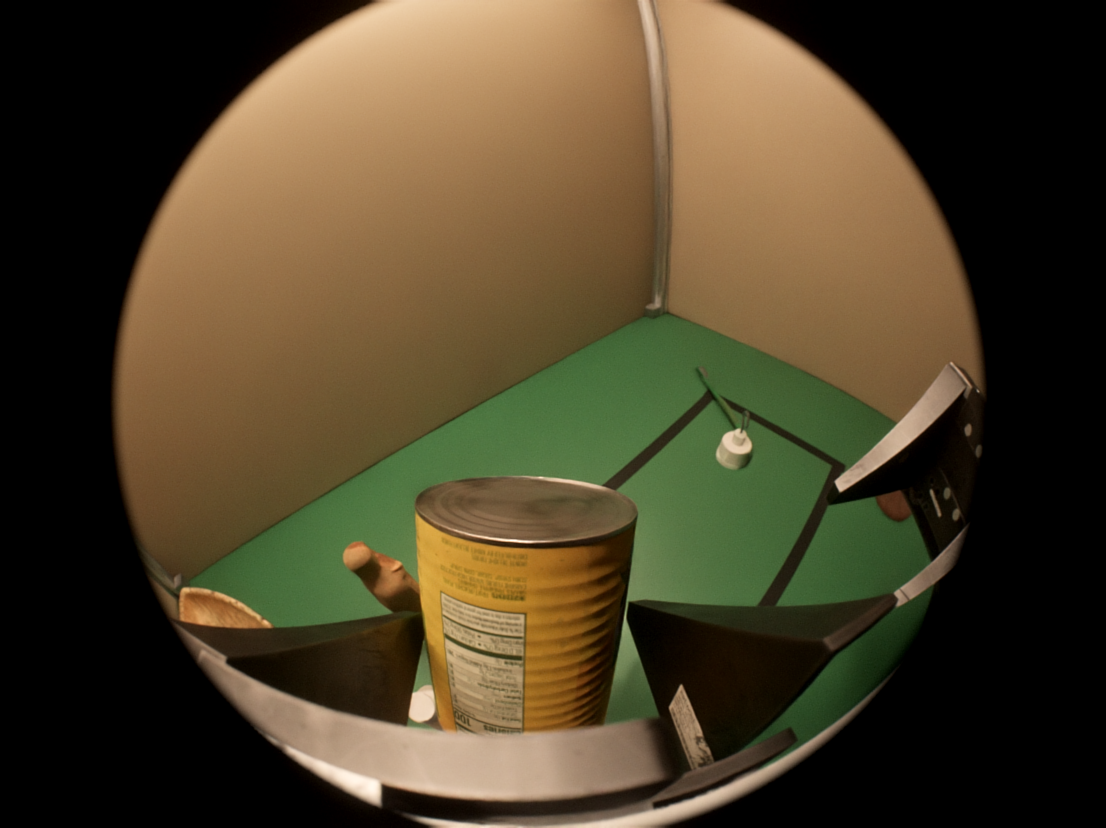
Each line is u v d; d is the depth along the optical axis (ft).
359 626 0.223
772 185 1.530
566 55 1.210
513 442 1.745
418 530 0.316
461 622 0.271
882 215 1.059
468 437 1.802
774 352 2.099
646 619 0.305
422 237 1.346
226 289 0.882
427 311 1.534
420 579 0.321
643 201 2.092
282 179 0.842
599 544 0.281
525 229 1.657
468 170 1.312
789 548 1.108
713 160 1.727
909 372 1.299
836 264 1.463
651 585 1.112
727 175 1.719
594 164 1.705
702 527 1.262
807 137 1.166
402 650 0.270
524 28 0.999
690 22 1.089
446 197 1.320
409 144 1.091
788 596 0.961
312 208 0.984
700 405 1.817
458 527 0.285
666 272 2.479
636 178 1.951
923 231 0.858
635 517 0.330
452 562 0.275
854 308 1.486
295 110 0.708
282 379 1.198
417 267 1.400
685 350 2.255
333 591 1.140
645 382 2.021
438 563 0.285
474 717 0.269
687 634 0.214
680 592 1.072
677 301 2.579
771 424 1.639
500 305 1.789
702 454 1.553
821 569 1.000
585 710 0.287
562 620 0.267
